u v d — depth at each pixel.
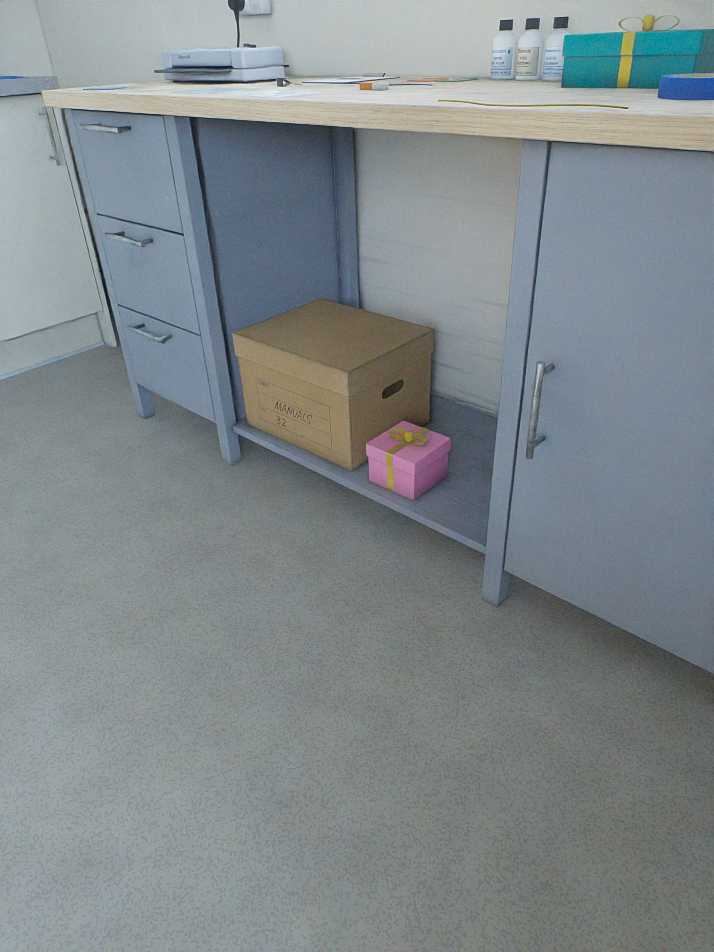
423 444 1.503
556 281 0.982
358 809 1.030
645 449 1.001
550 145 0.911
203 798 1.053
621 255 0.903
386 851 0.975
